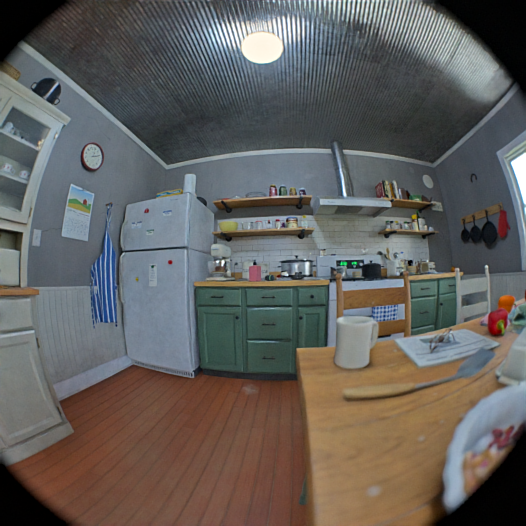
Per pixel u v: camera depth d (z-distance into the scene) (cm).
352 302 70.6
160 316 160.6
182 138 196.6
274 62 99.2
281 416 106.2
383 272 198.9
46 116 48.1
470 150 106.7
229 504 36.4
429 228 180.5
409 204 186.0
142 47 66.3
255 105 151.7
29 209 56.1
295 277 182.7
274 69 107.0
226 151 233.2
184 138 196.7
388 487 5.8
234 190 234.9
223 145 219.5
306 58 91.8
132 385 130.0
